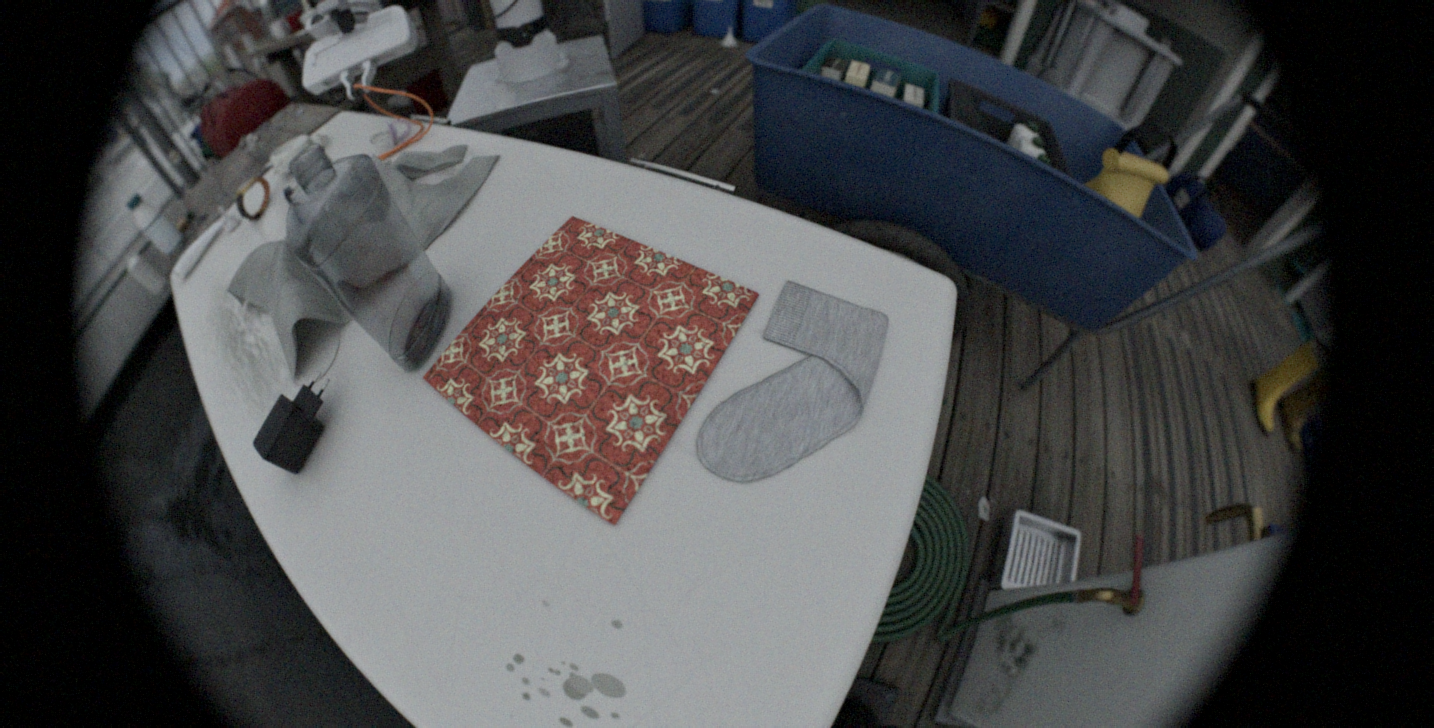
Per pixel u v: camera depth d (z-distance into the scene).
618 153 0.933
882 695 0.553
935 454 0.851
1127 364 0.963
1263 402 0.758
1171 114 1.554
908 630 0.622
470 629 0.194
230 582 1.198
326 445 0.254
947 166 0.616
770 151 0.784
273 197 0.474
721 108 1.672
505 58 0.782
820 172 0.769
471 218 0.401
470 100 0.791
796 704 0.176
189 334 0.310
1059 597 0.377
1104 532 0.685
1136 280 0.526
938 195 0.671
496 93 0.799
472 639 0.191
